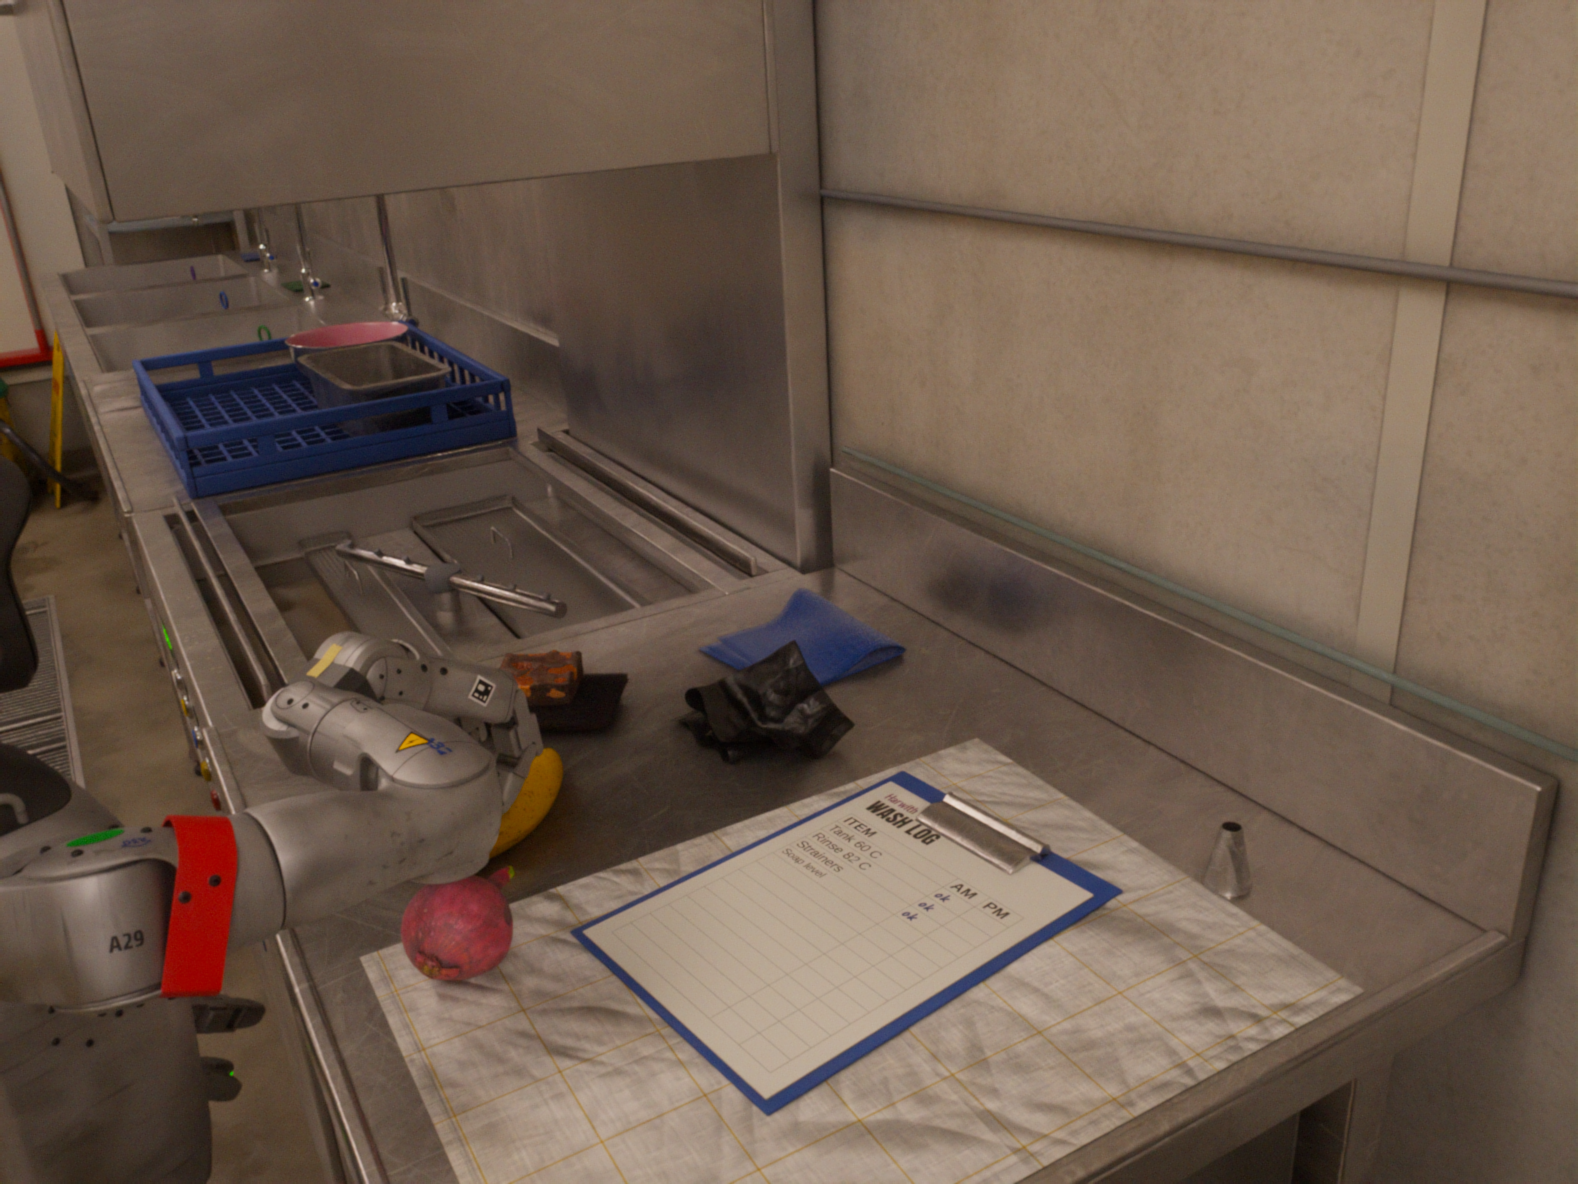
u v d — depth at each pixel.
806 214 1.415
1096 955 0.881
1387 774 0.922
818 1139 0.748
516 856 1.029
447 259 2.711
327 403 2.206
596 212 1.832
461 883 0.874
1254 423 0.980
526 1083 0.801
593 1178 0.731
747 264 1.487
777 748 1.162
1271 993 0.838
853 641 1.303
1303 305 0.917
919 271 1.300
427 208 2.750
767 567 1.562
